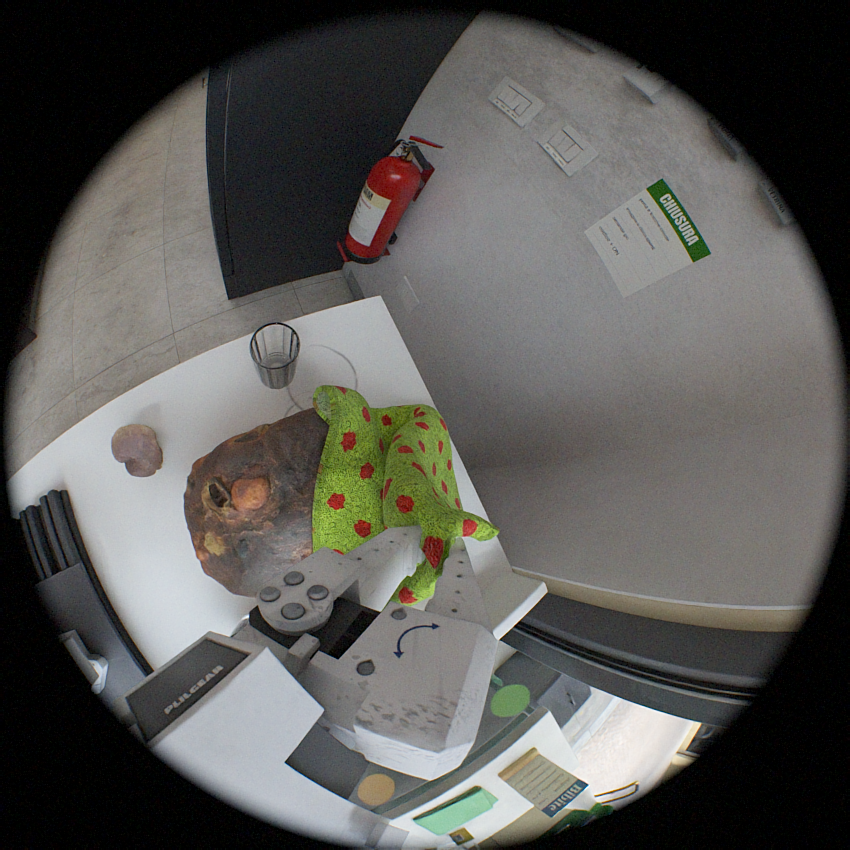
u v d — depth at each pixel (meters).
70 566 0.112
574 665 0.408
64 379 0.605
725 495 0.243
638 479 0.425
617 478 0.474
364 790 0.142
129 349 0.807
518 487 0.705
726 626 0.130
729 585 0.145
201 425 0.230
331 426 0.179
